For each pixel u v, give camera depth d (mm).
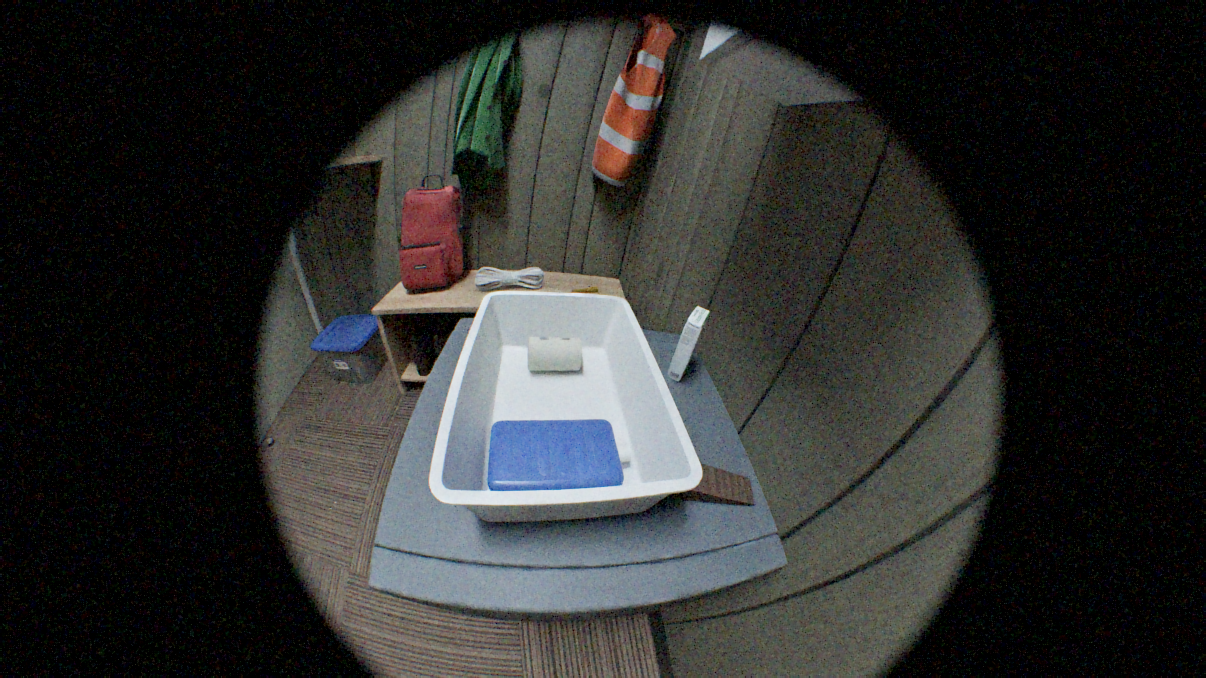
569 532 249
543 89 560
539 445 272
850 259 203
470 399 256
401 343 929
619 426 356
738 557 260
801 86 151
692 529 277
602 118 688
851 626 153
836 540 208
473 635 499
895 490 156
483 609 174
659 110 681
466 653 453
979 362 88
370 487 677
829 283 240
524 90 546
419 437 271
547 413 344
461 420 225
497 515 214
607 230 1039
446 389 332
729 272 429
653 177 826
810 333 271
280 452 548
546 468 256
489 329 347
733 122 347
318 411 761
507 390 354
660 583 229
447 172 699
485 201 837
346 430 773
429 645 426
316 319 864
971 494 87
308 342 852
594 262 1134
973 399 94
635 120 597
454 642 463
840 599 179
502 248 1001
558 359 373
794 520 273
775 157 275
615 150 723
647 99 543
